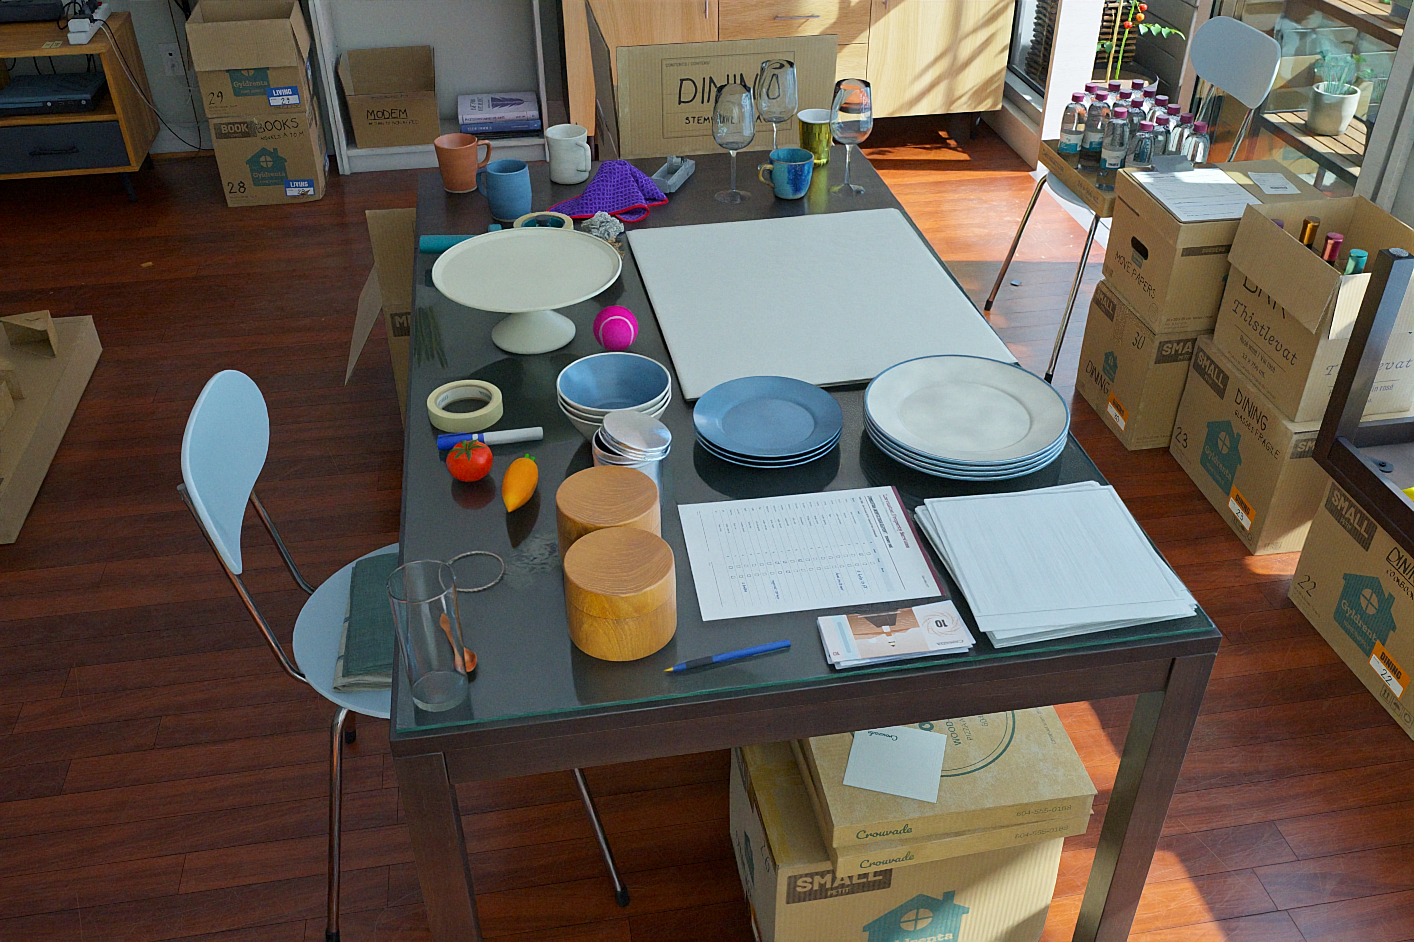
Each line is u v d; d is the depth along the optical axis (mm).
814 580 1443
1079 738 2279
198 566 2690
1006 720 1759
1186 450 2952
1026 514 1512
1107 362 3090
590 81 4341
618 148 2665
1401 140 2658
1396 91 2689
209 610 2573
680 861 2061
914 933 1803
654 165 2517
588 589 1290
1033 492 1549
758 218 2300
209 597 2607
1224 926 1957
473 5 4508
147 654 2467
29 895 2010
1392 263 2166
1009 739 1729
